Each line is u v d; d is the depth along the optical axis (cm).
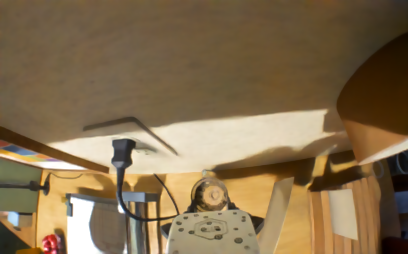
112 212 33.8
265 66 7.3
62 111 9.1
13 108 7.0
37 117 9.0
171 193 37.3
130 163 13.4
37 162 25.3
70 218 34.0
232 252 10.7
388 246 17.7
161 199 36.9
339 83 8.1
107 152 20.1
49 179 44.5
